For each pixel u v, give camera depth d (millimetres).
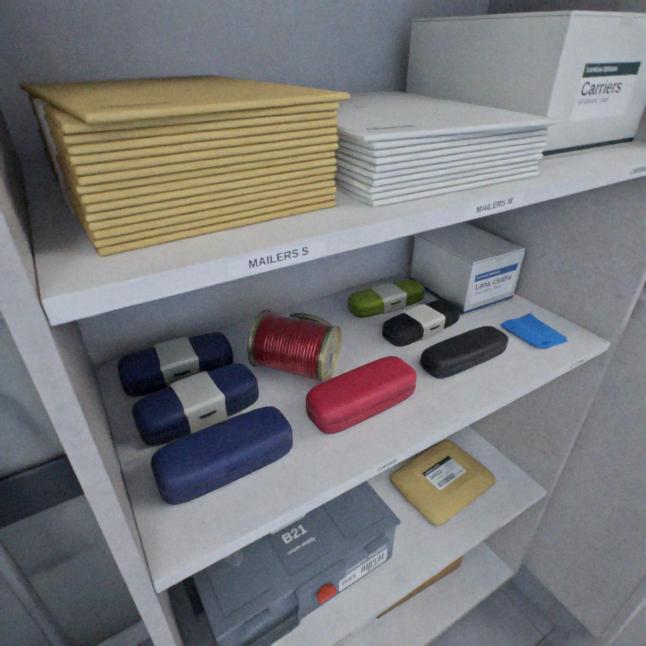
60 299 258
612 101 554
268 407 557
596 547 947
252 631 639
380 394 584
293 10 612
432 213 386
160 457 490
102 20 510
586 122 549
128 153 282
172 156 297
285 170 348
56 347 266
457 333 775
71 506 810
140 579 400
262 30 603
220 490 506
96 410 439
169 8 538
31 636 906
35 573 837
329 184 378
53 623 815
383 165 374
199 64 582
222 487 509
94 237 293
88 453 310
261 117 321
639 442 801
